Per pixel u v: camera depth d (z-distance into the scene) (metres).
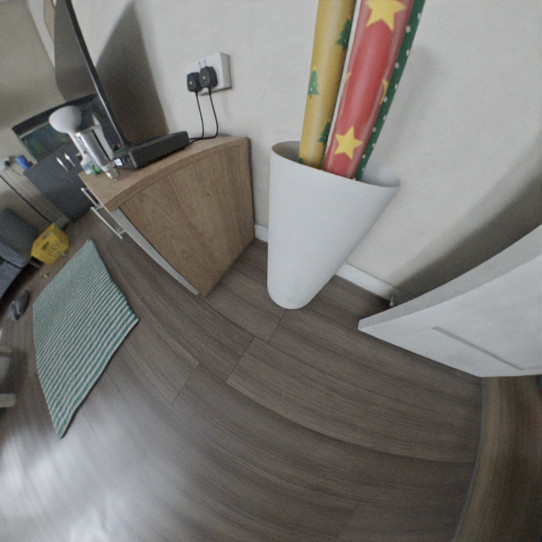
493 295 0.095
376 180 0.192
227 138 0.315
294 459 0.225
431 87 0.080
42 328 0.301
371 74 0.052
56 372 0.225
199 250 0.389
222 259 0.526
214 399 0.328
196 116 0.330
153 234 0.237
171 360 0.383
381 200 0.125
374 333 0.415
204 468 0.194
